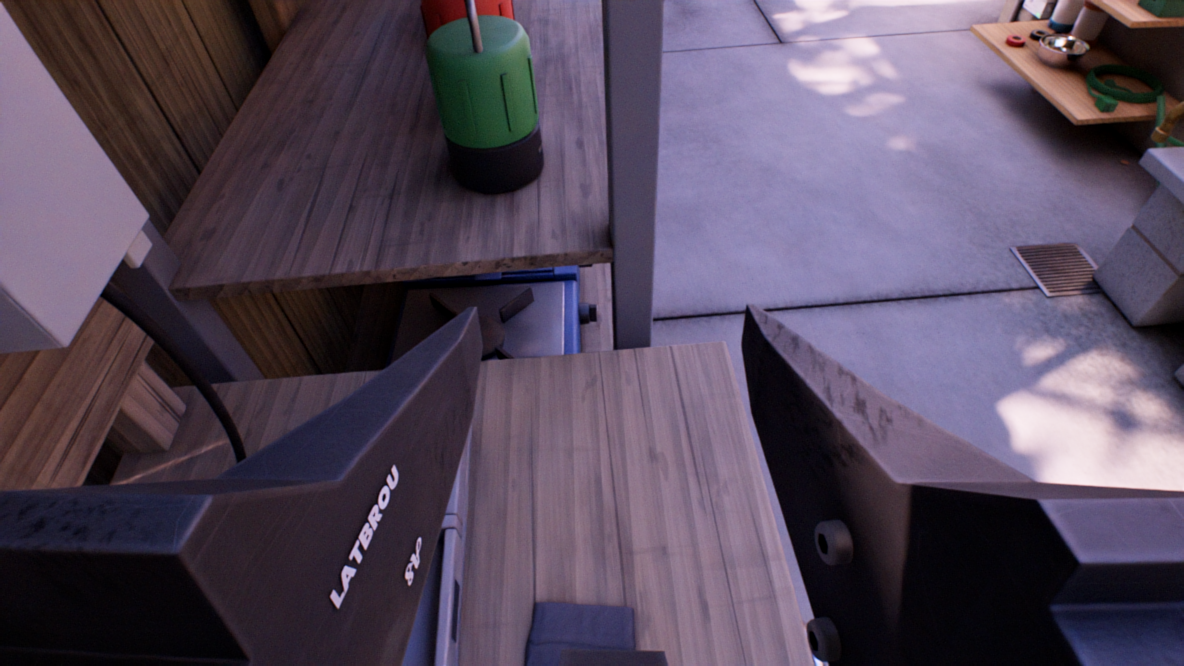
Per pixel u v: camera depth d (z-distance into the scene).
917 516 0.068
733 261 1.804
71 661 0.060
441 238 0.524
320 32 0.830
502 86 0.485
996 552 0.056
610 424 0.475
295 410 0.502
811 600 0.099
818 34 2.726
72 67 0.537
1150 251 1.474
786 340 0.107
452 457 0.112
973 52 2.544
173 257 0.517
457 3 0.555
